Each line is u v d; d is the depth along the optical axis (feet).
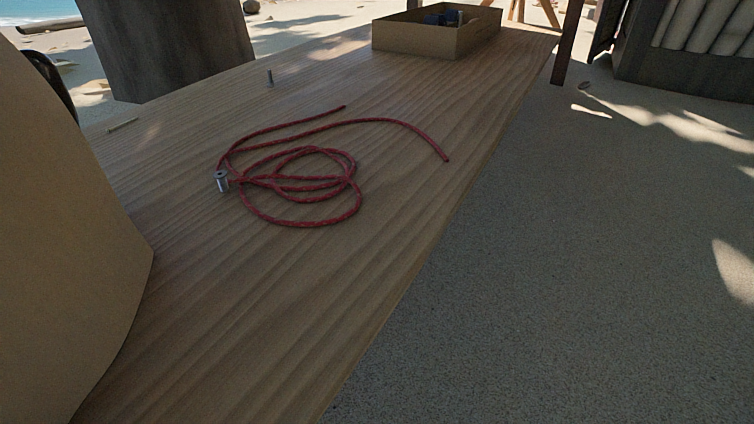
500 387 1.369
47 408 0.555
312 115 1.734
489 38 3.285
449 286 1.803
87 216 0.684
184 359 0.716
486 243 2.054
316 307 0.845
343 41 3.063
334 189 1.233
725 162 2.893
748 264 1.888
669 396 1.301
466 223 2.194
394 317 1.654
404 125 1.631
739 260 1.914
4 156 0.513
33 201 0.551
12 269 0.507
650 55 4.405
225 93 2.034
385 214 1.128
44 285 0.557
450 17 3.533
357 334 0.788
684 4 3.971
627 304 1.679
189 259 0.958
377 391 1.364
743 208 2.335
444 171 1.329
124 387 0.656
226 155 1.376
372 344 1.539
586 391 1.335
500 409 1.296
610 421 1.234
